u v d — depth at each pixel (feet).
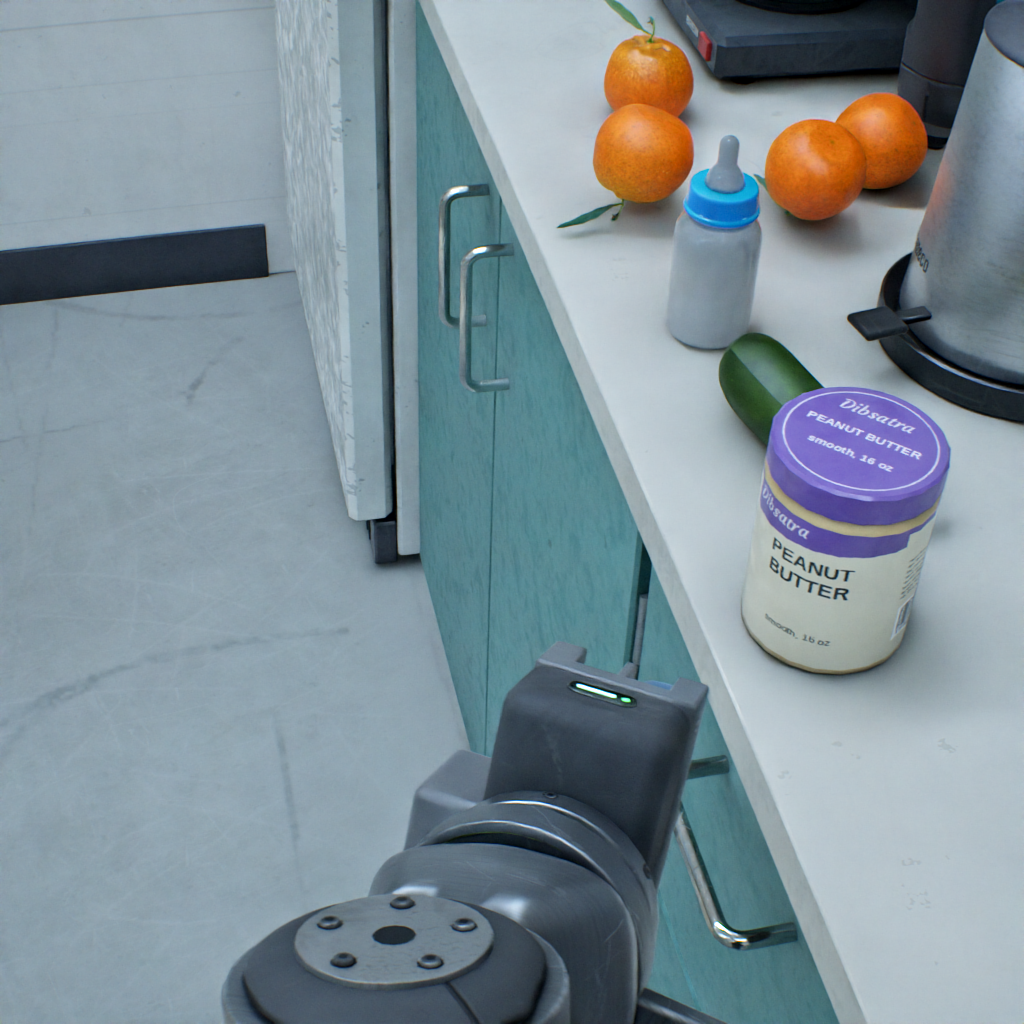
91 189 8.222
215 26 7.792
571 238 3.609
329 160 5.833
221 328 8.420
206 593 6.966
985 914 2.304
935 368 3.190
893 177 3.722
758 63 4.137
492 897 1.213
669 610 3.116
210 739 6.361
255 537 7.240
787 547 2.502
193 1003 5.479
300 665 6.675
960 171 3.046
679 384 3.220
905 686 2.634
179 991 5.511
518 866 1.259
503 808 1.347
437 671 6.678
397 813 6.128
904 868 2.362
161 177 8.270
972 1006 2.189
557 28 4.421
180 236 8.497
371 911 1.133
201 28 7.782
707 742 2.971
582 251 3.571
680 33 4.428
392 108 5.610
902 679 2.646
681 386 3.216
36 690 6.513
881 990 2.205
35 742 6.310
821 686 2.629
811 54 4.152
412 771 6.282
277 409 7.929
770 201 3.764
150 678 6.588
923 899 2.321
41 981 5.511
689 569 2.824
